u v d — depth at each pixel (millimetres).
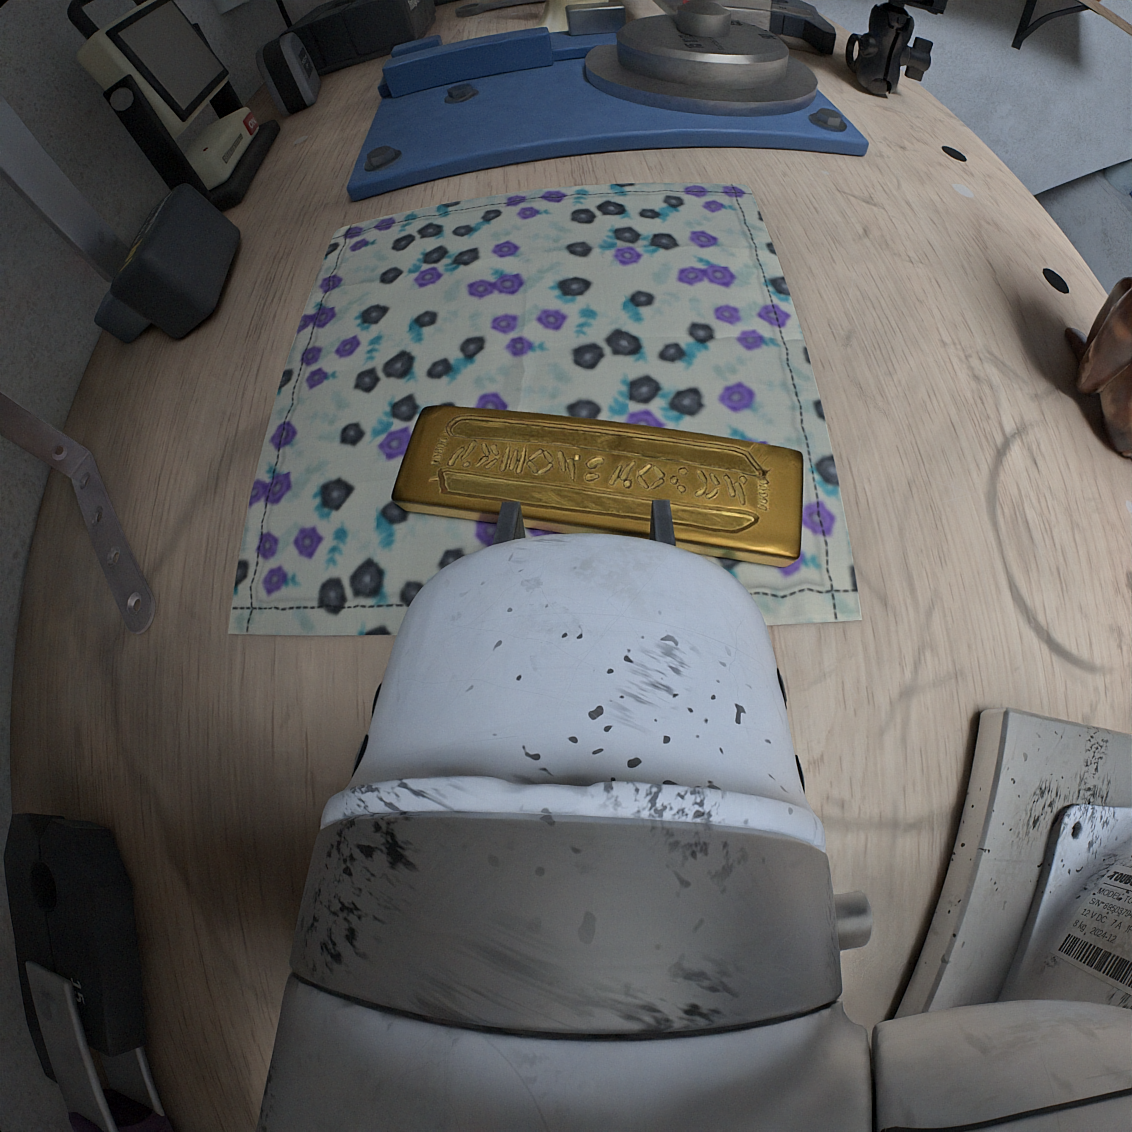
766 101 195
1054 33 335
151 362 209
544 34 218
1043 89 474
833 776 128
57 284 189
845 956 111
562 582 82
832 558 144
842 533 146
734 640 80
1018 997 78
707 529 138
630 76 212
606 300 181
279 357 193
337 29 276
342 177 237
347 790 56
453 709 70
